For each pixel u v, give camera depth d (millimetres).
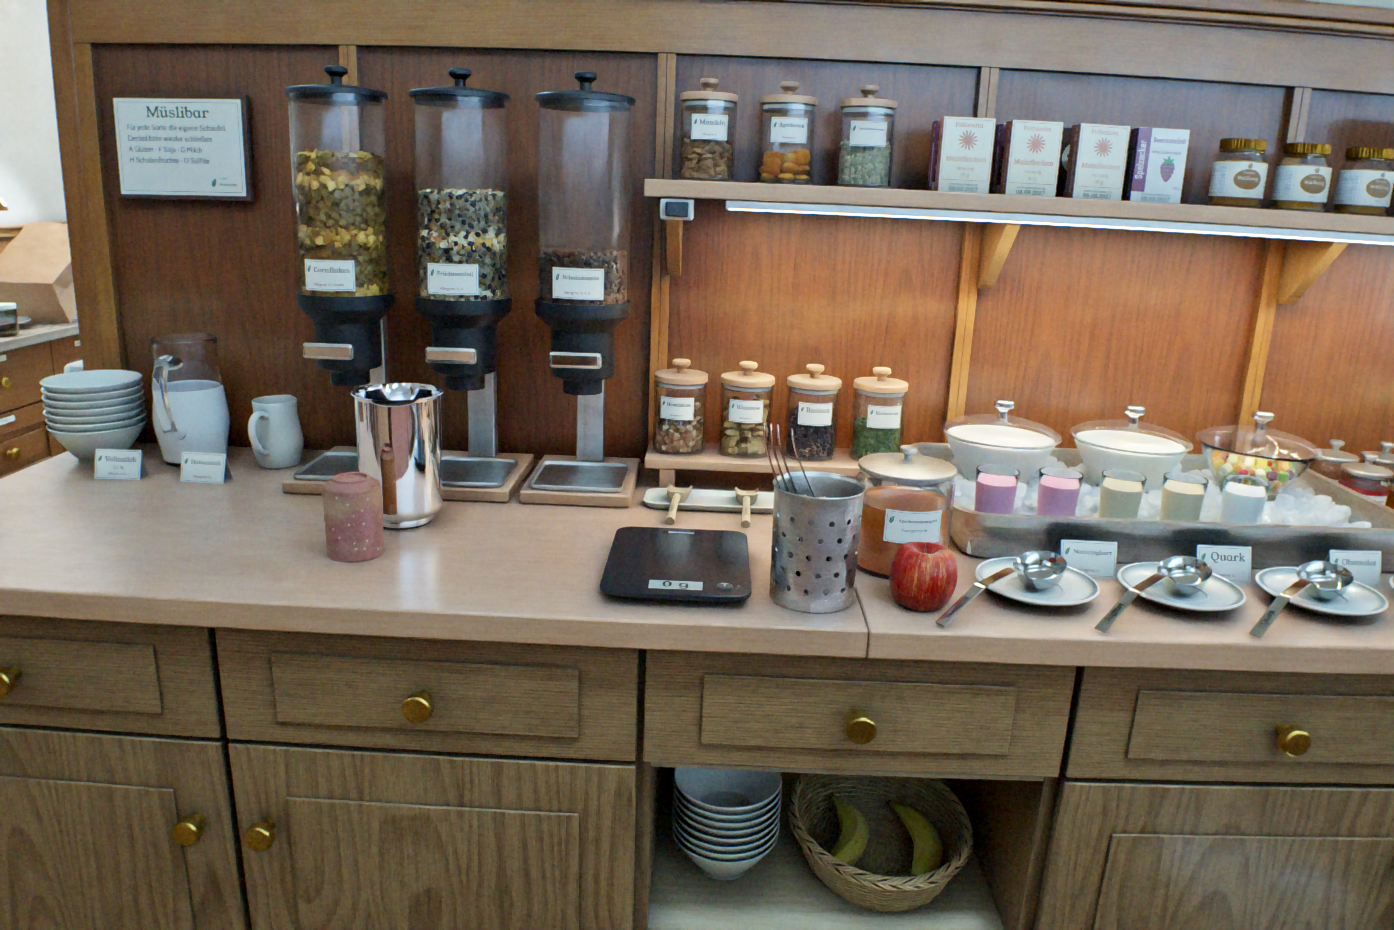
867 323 1596
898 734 1098
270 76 1511
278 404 1514
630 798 1132
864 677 1085
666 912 1265
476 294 1363
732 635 1049
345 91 1292
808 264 1573
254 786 1140
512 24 1470
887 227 1555
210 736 1123
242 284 1599
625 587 1087
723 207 1552
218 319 1615
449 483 1417
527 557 1213
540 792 1133
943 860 1371
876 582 1177
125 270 1596
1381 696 1077
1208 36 1452
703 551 1206
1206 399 1617
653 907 1273
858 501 1065
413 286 1595
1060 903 1160
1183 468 1588
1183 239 1549
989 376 1615
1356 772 1107
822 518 1050
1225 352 1595
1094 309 1582
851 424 1530
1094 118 1503
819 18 1459
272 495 1409
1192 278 1565
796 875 1345
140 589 1068
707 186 1355
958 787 1515
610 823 1142
